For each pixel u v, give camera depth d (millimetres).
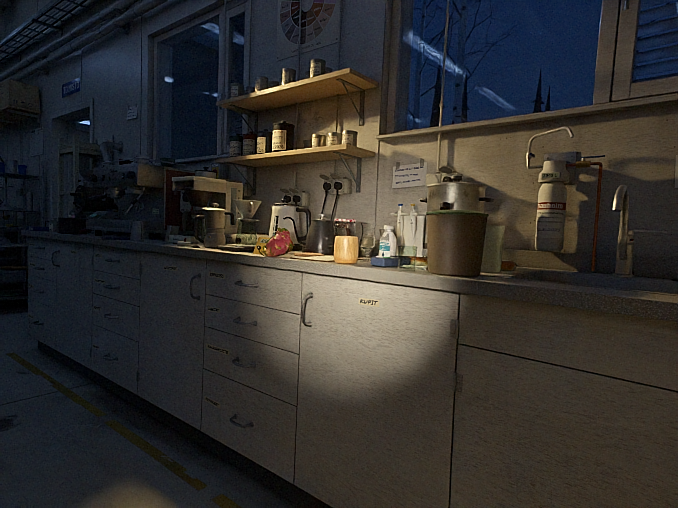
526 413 1040
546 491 1016
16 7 5317
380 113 2032
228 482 1757
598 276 1347
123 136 3675
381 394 1303
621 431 922
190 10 3010
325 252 1807
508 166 1659
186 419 1986
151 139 3453
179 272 2013
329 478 1439
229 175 2765
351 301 1371
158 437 2098
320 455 1464
